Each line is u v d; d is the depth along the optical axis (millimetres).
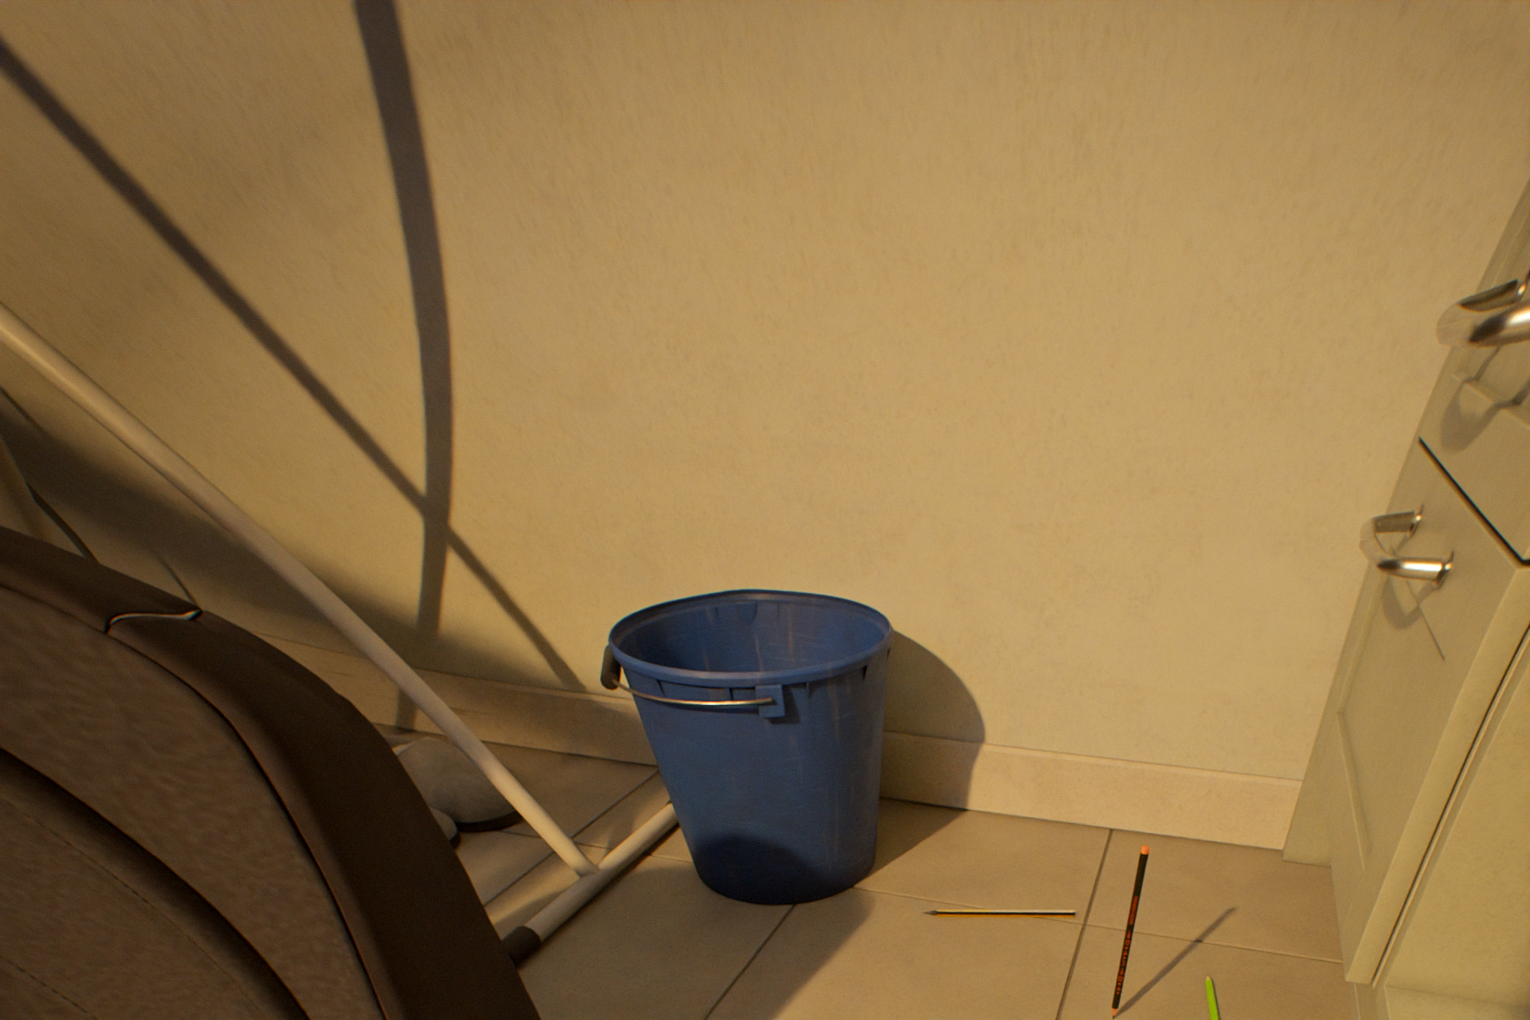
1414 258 768
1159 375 829
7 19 995
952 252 822
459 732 887
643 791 1184
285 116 947
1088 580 951
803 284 863
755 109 823
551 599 1129
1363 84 740
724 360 915
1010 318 834
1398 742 639
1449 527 601
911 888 1006
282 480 1141
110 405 790
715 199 856
